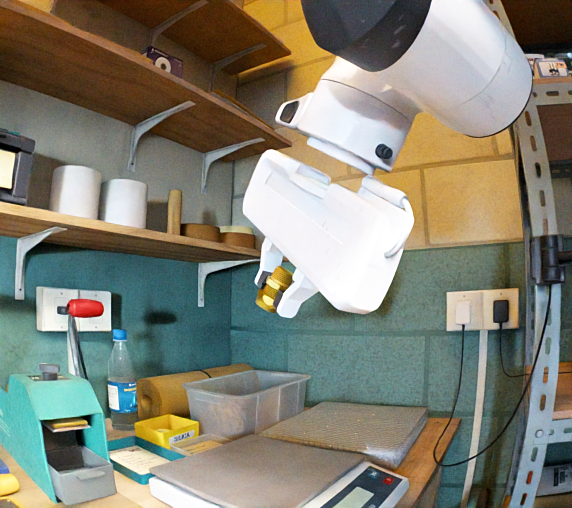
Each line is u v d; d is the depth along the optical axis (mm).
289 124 356
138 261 947
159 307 993
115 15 868
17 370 632
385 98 286
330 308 1052
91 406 448
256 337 1166
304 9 200
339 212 298
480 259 855
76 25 765
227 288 1228
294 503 379
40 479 373
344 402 997
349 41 187
